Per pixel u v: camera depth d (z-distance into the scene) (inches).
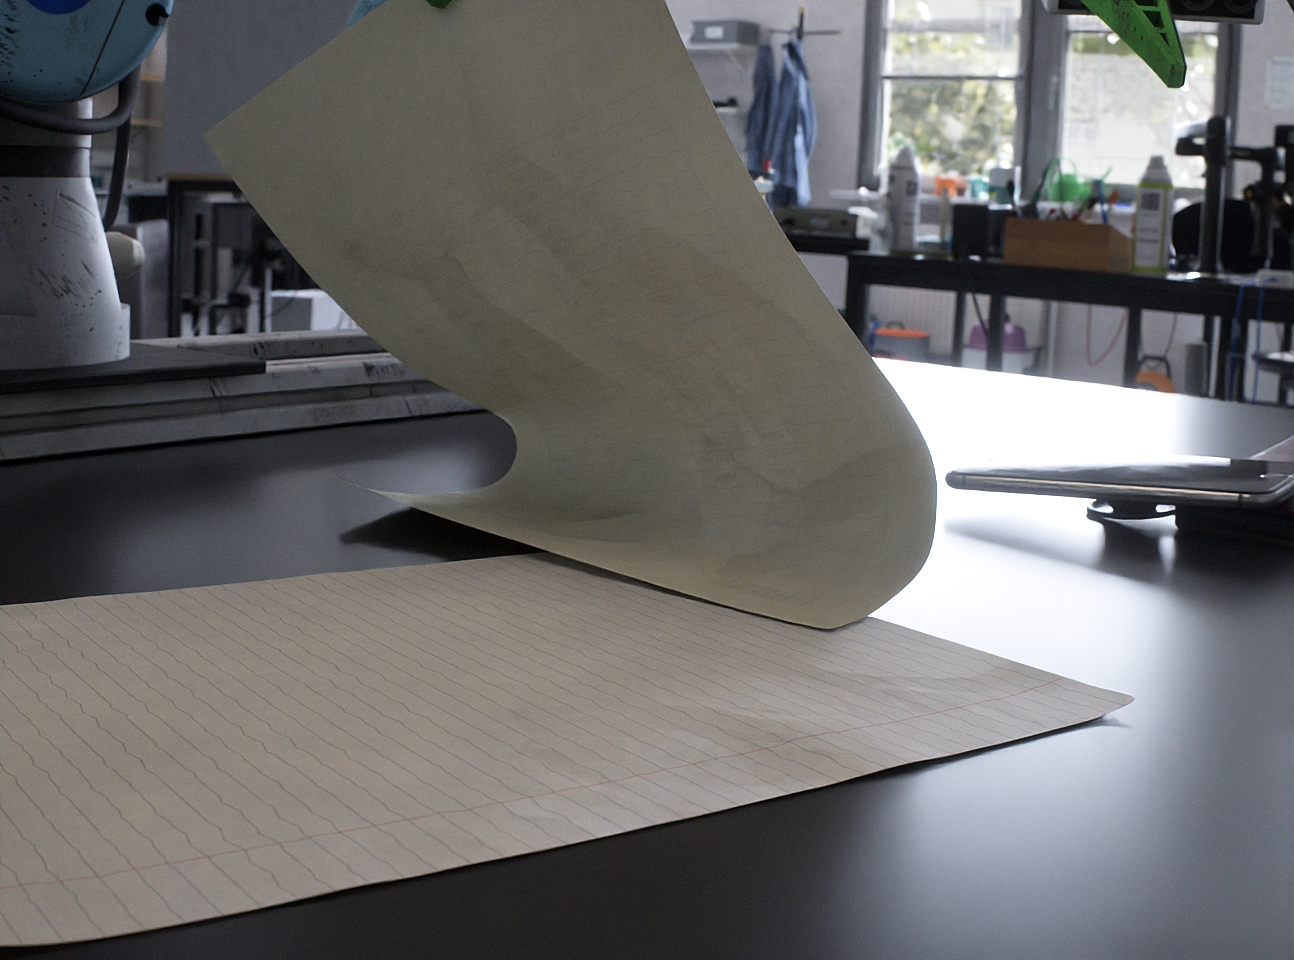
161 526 21.78
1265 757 14.15
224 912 10.19
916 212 124.46
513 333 23.04
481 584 19.33
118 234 30.96
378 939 10.03
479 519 22.73
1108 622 18.90
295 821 11.79
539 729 14.20
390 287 23.52
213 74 221.46
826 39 300.75
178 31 225.14
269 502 23.79
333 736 13.71
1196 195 262.02
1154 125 265.67
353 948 9.88
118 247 30.68
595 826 12.04
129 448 27.97
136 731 13.50
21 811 11.58
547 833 11.86
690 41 310.39
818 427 20.50
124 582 18.64
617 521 22.88
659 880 11.17
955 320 210.52
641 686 15.52
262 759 13.05
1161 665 17.11
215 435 29.25
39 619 16.73
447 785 12.72
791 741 14.10
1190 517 25.33
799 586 19.47
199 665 15.46
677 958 9.99
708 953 10.07
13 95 22.33
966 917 10.72
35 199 26.87
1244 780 13.53
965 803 12.87
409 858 11.25
